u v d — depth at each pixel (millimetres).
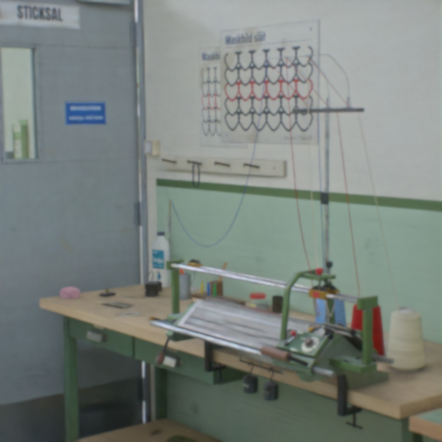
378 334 2900
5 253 4030
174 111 4172
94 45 4208
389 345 2810
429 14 3073
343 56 3374
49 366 4198
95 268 4299
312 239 3563
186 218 4163
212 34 3929
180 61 4111
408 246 3209
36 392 4171
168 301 3862
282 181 3667
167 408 4384
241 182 3857
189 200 4136
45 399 4199
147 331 3357
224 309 2893
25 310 4106
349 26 3342
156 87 4263
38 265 4126
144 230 4401
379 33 3239
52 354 4202
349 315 3445
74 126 4178
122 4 4261
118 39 4278
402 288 3243
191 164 4073
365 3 3278
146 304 3806
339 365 2523
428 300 3161
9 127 5384
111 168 4308
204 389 4154
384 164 3264
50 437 4229
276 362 2577
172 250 4262
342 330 2612
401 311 2794
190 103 4079
